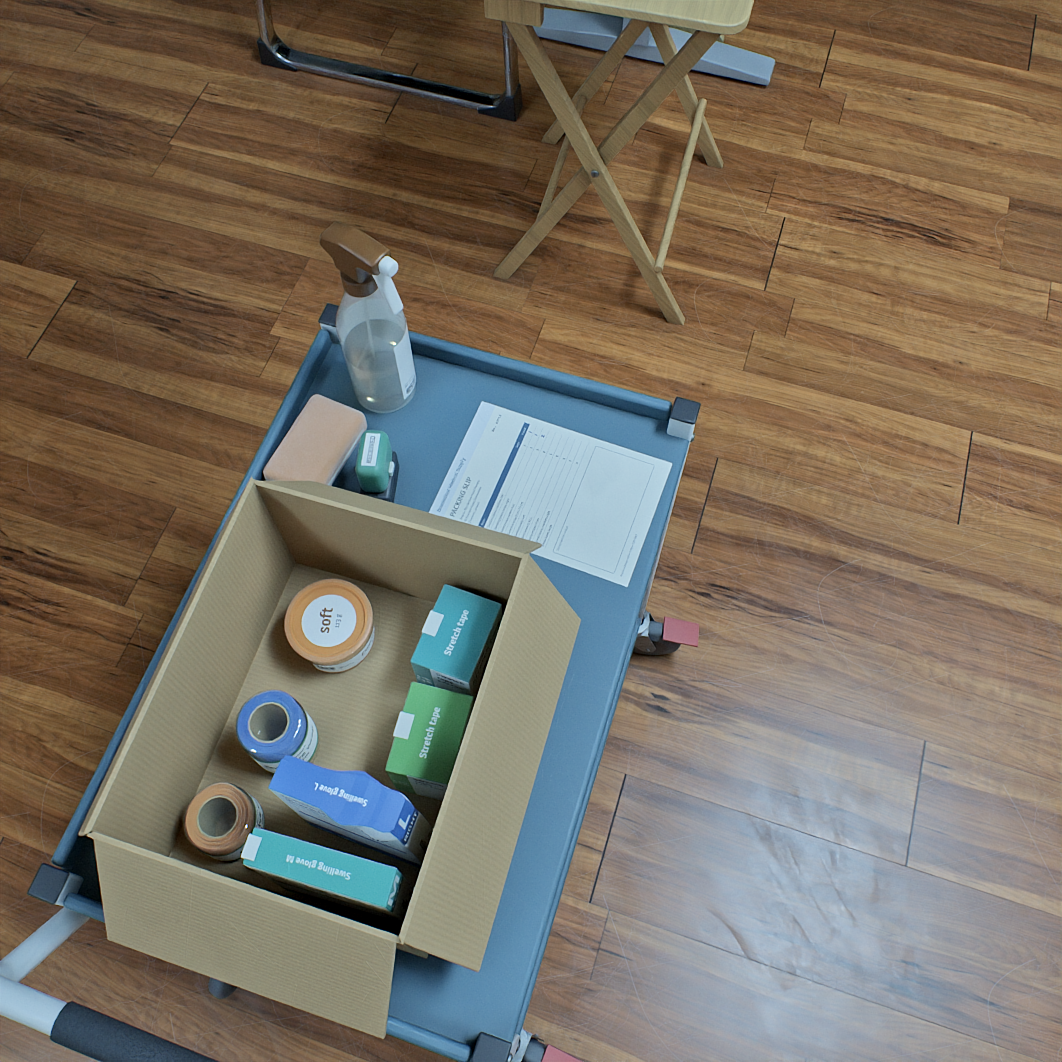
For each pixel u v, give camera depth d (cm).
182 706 78.0
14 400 183.0
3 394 183.6
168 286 194.2
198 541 169.8
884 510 170.5
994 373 182.4
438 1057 135.0
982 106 212.5
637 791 150.3
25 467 176.7
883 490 172.1
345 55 222.3
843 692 156.6
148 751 74.1
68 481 175.3
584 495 98.0
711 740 153.6
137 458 177.2
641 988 138.4
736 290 191.6
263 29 212.7
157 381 184.4
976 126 209.9
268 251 197.6
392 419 102.2
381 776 85.6
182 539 170.0
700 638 160.8
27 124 214.5
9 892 145.1
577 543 95.7
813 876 144.6
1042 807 148.4
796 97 214.4
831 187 202.9
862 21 224.8
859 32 223.2
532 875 82.5
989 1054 134.2
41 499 173.8
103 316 191.2
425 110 214.3
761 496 172.0
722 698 156.4
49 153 210.5
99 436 179.3
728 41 222.4
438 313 190.2
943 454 175.1
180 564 167.9
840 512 170.4
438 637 83.2
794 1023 136.2
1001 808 148.4
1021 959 139.3
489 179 205.2
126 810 73.0
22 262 197.5
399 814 70.8
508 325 188.7
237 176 206.7
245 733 79.9
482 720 72.4
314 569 94.2
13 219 202.5
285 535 89.0
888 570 165.6
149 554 168.8
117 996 138.8
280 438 100.0
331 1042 136.0
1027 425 177.5
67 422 180.7
